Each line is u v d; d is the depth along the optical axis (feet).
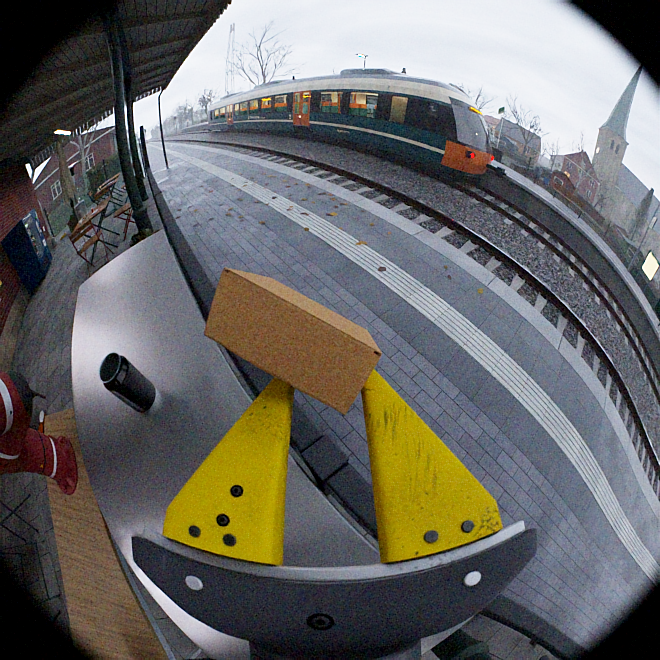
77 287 6.783
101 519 0.867
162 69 5.561
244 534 0.179
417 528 0.185
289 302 0.306
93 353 1.355
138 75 4.123
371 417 0.314
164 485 0.936
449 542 0.165
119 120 2.595
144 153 4.846
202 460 1.059
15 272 4.341
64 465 0.918
